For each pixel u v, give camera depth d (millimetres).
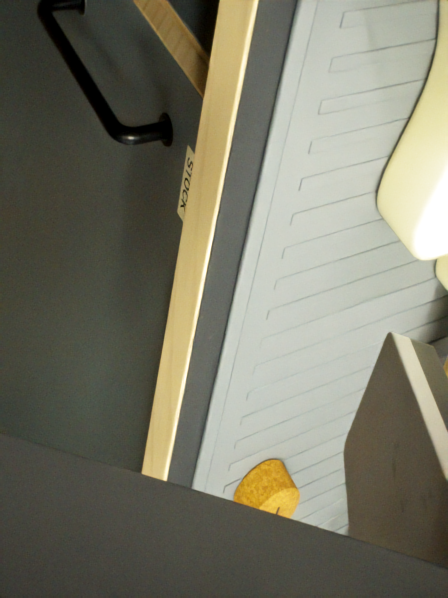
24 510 62
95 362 781
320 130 508
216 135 491
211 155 500
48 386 913
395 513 118
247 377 614
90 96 587
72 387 848
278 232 541
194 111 548
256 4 438
